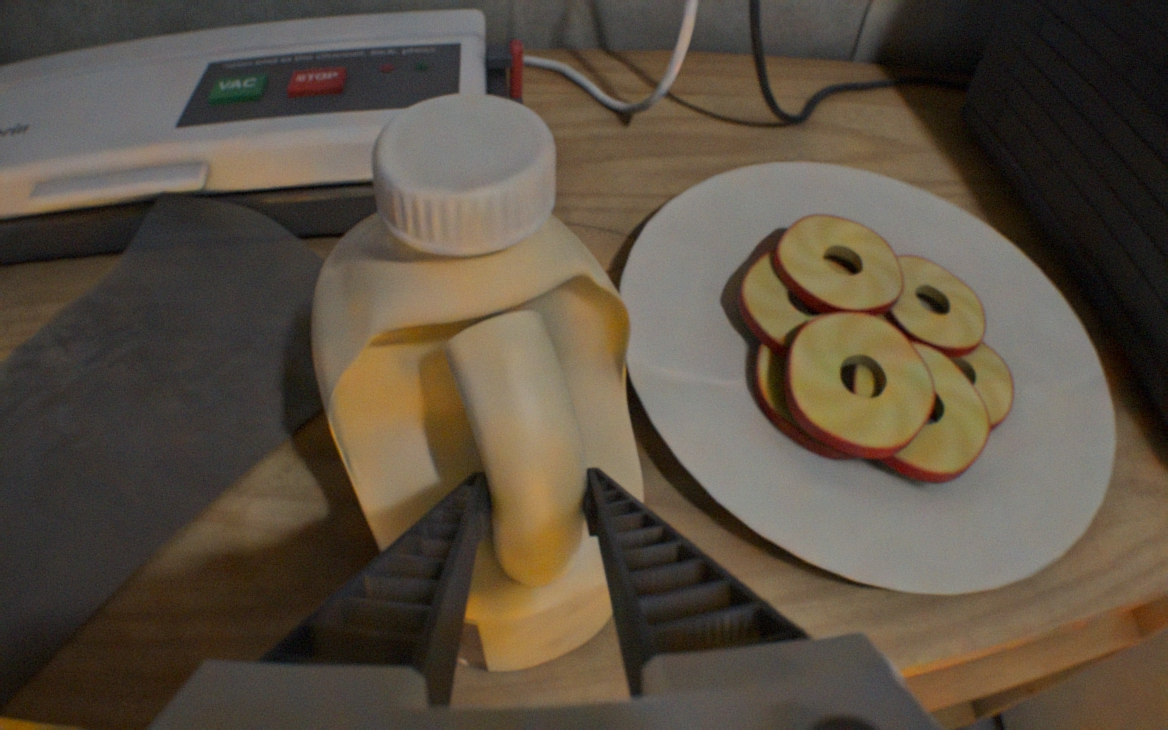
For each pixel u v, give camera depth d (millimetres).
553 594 189
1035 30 387
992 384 324
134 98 320
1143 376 331
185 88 326
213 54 357
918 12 517
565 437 152
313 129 307
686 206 375
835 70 531
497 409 148
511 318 152
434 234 131
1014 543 266
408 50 354
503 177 129
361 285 157
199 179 296
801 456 299
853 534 267
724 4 501
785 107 484
